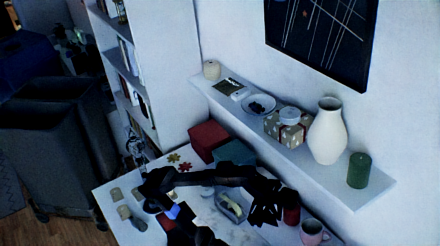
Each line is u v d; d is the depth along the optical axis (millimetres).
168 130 1942
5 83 2972
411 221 1079
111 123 2847
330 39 1049
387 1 860
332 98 1076
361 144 1136
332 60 1076
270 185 1111
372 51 959
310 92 1249
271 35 1278
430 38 805
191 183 1088
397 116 974
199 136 1816
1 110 2214
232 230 1486
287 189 1001
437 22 776
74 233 2507
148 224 1574
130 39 1736
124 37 1763
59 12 4645
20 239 2508
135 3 1534
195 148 1880
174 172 1143
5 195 2855
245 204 1604
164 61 1738
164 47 1703
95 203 2450
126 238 1528
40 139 2037
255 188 1018
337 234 1456
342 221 1391
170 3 1617
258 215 1027
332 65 1085
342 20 982
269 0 1209
